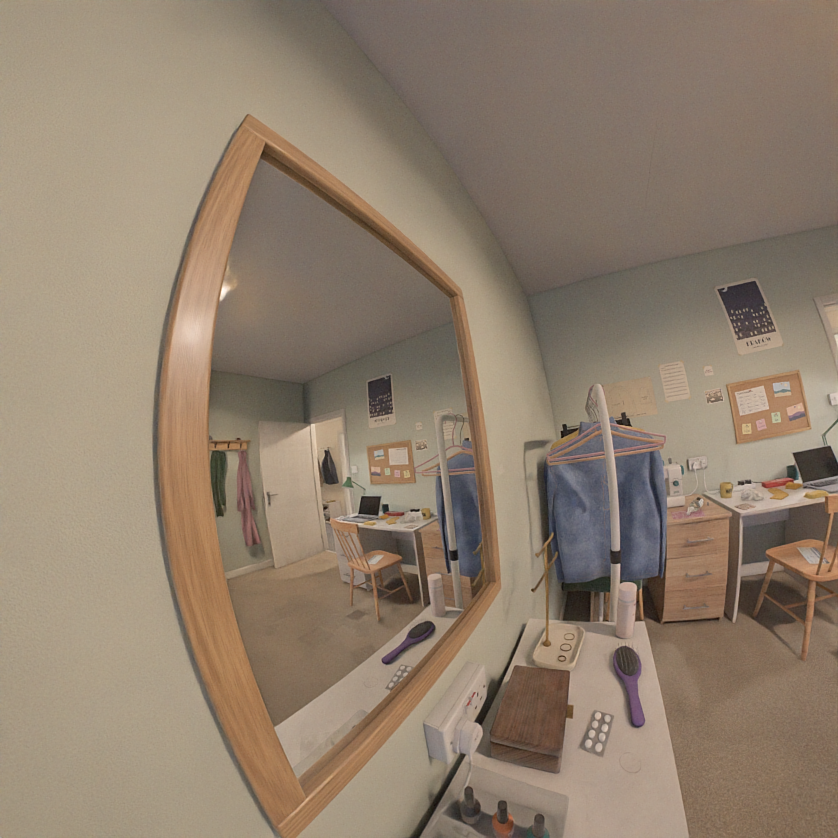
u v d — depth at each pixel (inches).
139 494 4.01
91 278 3.29
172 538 3.96
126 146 3.32
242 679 4.05
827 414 33.19
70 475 2.86
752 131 18.05
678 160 29.03
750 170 24.93
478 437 19.86
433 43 17.22
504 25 14.75
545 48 16.86
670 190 36.48
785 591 30.56
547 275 75.15
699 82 15.07
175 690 3.18
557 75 20.19
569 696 13.80
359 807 4.98
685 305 58.73
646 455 31.76
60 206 2.43
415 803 6.94
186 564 4.05
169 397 4.43
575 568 35.52
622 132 26.98
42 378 2.55
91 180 2.85
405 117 23.81
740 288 47.94
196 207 5.40
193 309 4.99
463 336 20.92
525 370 48.01
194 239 4.92
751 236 42.07
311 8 9.90
